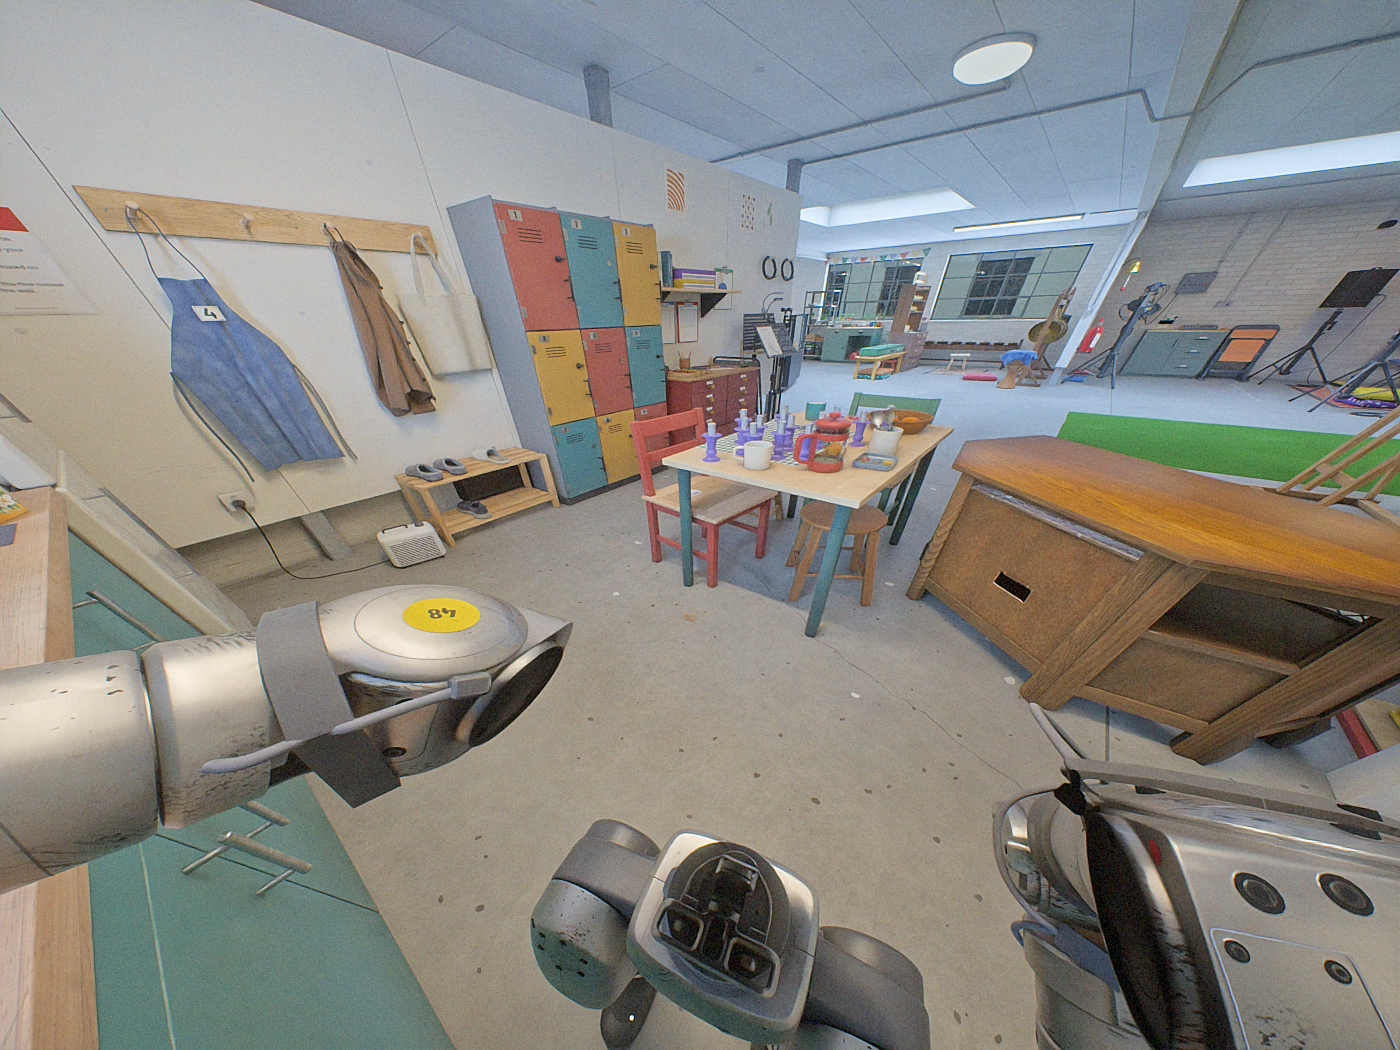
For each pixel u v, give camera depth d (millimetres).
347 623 149
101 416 1364
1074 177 3930
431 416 2094
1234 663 913
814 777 1058
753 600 1712
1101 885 132
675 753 1123
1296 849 99
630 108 2433
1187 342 6255
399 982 605
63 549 665
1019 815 249
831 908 826
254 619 1663
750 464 1279
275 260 1501
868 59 2006
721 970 259
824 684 1321
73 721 100
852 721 1200
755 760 1101
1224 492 1091
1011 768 1069
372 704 139
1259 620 986
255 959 414
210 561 1799
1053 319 6035
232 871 487
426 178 1709
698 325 3218
